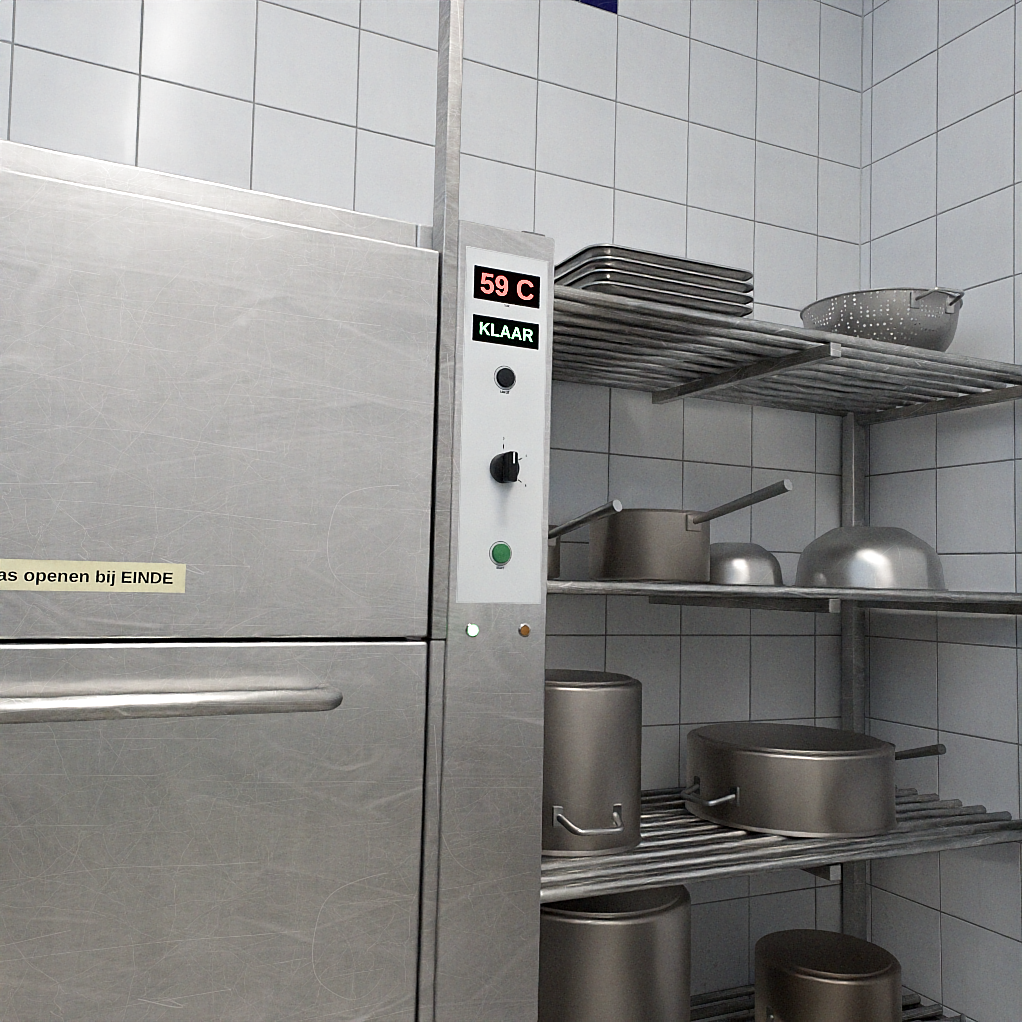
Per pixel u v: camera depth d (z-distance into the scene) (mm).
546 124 2153
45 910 892
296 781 996
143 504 946
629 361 1970
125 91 1770
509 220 2101
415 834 1049
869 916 2413
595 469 2165
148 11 1795
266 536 996
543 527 1136
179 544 959
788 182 2453
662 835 1809
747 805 1829
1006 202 2176
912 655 2334
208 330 981
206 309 982
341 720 1019
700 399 2302
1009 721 2102
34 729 895
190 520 965
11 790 884
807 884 2369
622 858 1635
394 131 1994
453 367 1093
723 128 2370
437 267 1095
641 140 2263
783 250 2436
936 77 2368
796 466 2421
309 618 1012
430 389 1084
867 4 2579
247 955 967
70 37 1735
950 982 2203
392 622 1051
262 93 1879
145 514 947
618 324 1682
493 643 1100
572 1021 1590
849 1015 1867
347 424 1040
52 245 923
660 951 1628
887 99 2498
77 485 922
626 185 2238
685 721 2237
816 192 2493
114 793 921
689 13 2341
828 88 2527
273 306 1011
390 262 1070
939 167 2342
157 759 939
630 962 1601
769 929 2312
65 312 925
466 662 1084
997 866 2112
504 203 2097
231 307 992
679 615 2245
